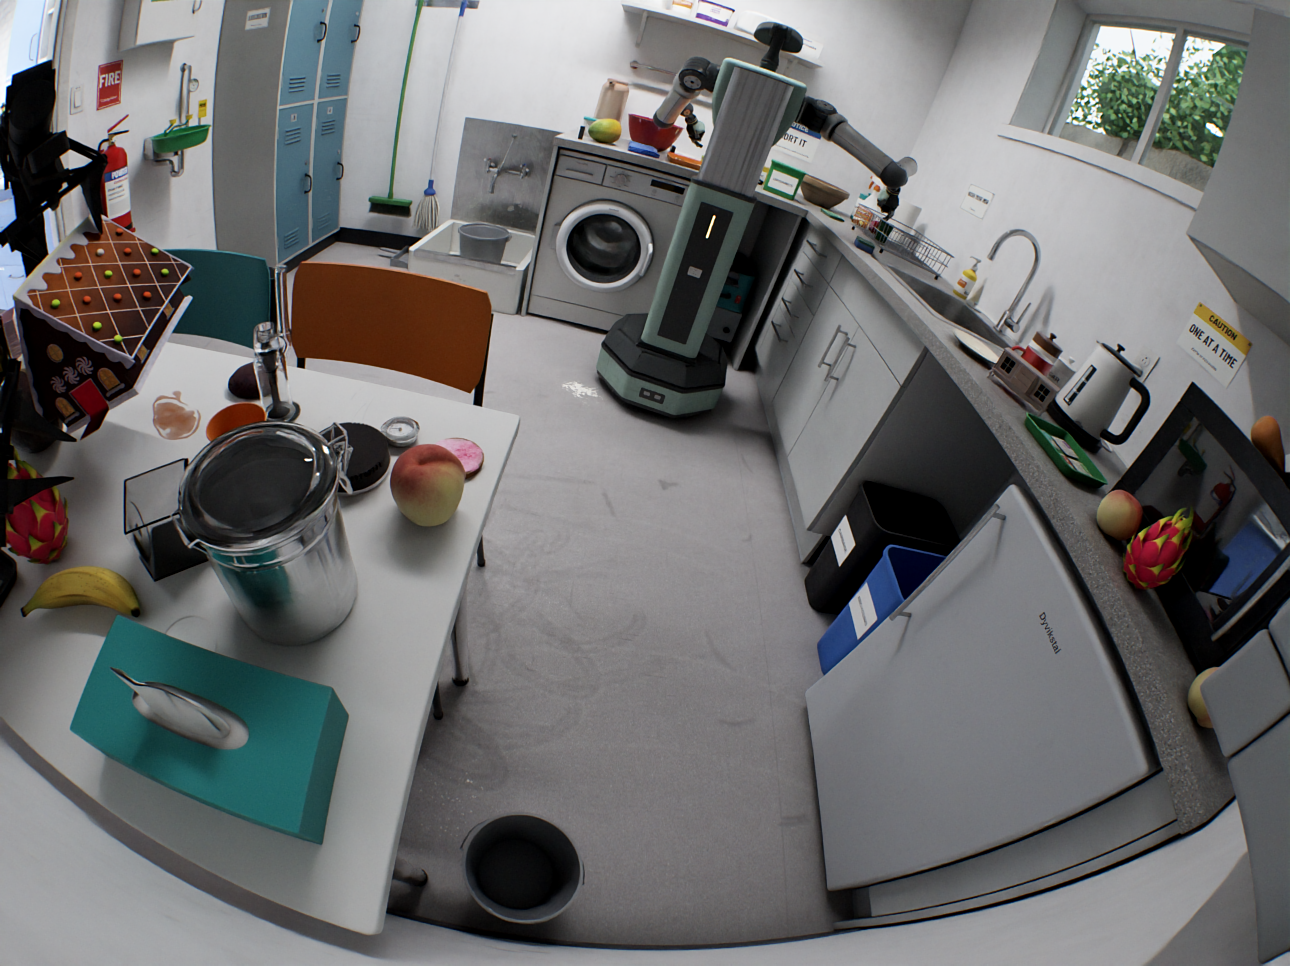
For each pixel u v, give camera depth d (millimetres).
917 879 695
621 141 2179
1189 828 256
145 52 840
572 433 1880
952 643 813
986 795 608
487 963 336
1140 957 68
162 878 164
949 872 634
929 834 687
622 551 1539
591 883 844
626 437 1950
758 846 978
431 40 1895
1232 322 624
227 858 224
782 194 2059
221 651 340
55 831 95
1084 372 869
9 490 195
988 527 796
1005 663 675
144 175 1231
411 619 434
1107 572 526
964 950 249
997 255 1573
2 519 195
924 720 819
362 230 2622
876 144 2239
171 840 208
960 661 779
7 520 222
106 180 958
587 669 1226
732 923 827
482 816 891
